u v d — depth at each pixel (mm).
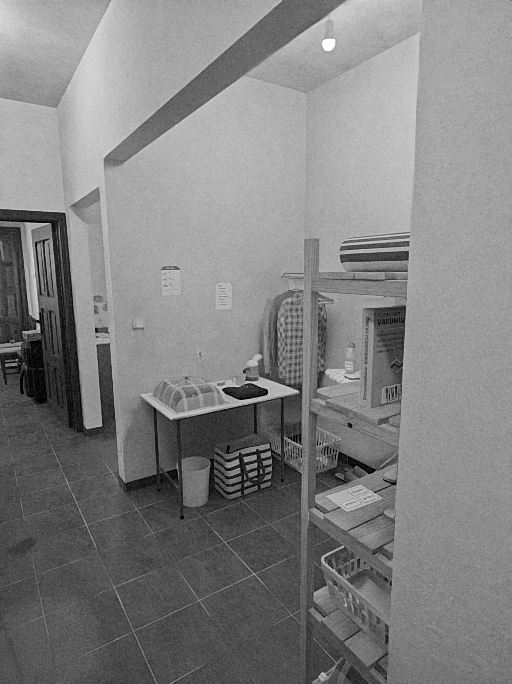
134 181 2884
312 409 1341
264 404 3764
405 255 1107
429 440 904
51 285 4338
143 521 2790
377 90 2955
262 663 1779
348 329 3422
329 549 2496
